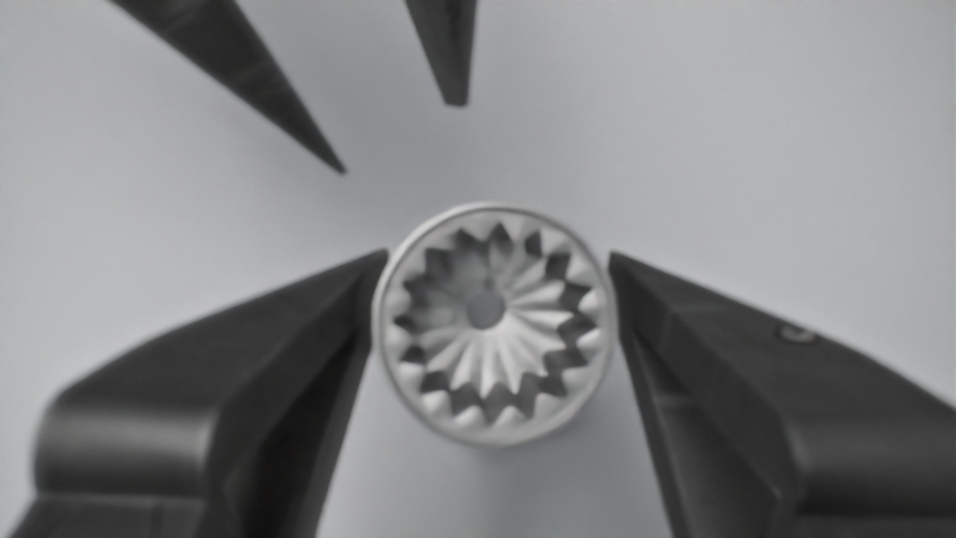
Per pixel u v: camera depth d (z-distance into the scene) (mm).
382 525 219
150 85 257
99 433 73
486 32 267
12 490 218
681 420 115
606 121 259
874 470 69
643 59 266
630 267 129
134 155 250
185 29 97
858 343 239
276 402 90
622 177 253
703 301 109
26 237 240
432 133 256
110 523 71
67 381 228
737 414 83
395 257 125
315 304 108
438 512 221
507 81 262
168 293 237
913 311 243
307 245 243
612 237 247
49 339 231
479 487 223
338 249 243
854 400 75
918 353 239
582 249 128
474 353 149
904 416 72
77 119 253
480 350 149
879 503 69
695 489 106
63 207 244
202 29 98
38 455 73
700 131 259
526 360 150
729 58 268
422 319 148
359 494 221
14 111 253
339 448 120
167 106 255
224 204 246
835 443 70
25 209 243
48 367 229
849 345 90
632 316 127
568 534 220
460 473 224
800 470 69
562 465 226
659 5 273
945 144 261
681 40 269
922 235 251
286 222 245
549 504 222
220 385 79
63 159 248
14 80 256
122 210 244
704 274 244
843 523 70
